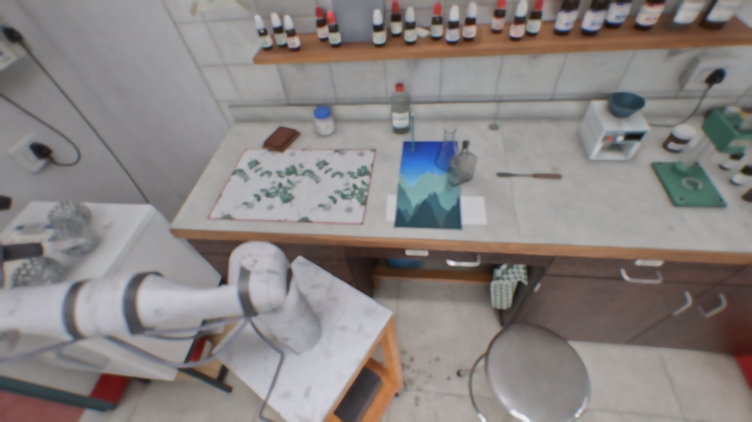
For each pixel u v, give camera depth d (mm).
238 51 1191
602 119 1019
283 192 1133
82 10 1139
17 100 1159
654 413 1358
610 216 947
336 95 1286
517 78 1150
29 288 497
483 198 1033
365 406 1213
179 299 498
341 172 1167
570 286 1098
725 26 875
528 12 988
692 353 1479
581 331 1378
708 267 927
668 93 1130
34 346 968
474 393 1465
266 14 1080
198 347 1503
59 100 1290
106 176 1489
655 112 1175
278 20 996
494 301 1431
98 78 1352
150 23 1148
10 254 770
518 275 1238
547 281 1090
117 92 1396
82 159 1383
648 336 1339
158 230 1104
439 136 1238
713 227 894
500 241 932
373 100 1284
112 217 1055
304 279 884
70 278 923
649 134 1137
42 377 1265
